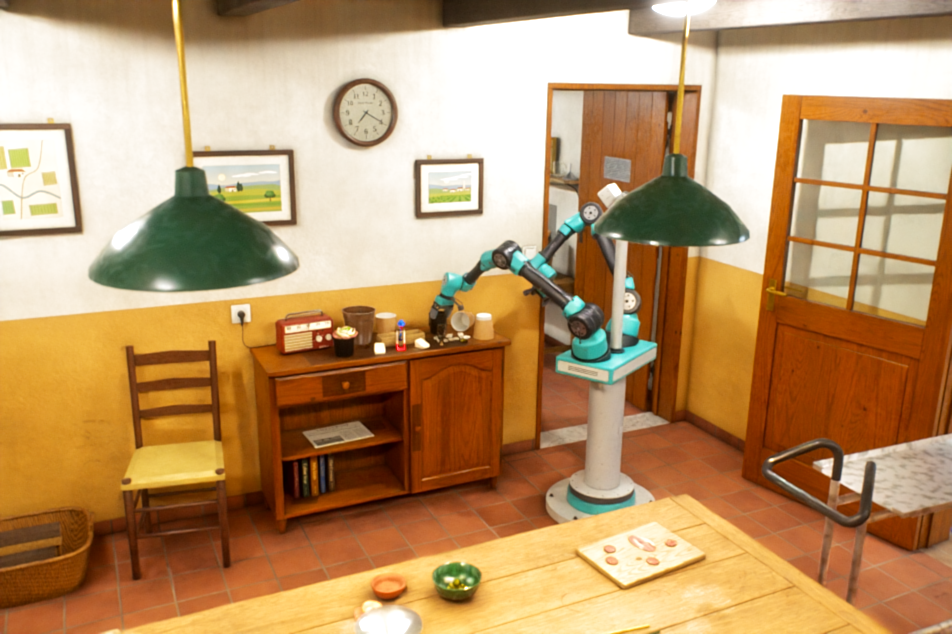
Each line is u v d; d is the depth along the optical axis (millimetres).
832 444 2441
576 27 4277
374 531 3930
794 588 2225
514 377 4645
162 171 3584
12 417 3565
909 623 3329
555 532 2478
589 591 2195
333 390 3772
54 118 3358
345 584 2205
